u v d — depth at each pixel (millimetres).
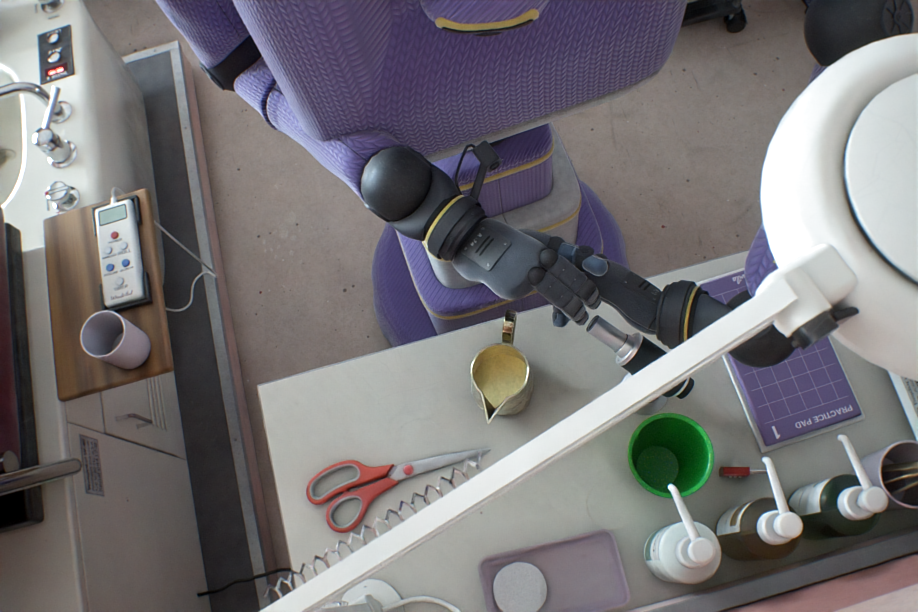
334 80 690
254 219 1998
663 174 1936
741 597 754
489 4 616
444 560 882
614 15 745
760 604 725
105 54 1707
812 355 900
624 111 1998
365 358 961
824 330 381
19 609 1159
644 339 799
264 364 1879
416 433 928
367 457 924
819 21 690
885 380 897
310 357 1874
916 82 428
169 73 2028
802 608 620
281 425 945
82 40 1605
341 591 451
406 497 907
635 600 851
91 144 1523
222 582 1627
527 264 710
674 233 1887
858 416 883
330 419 942
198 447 1719
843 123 429
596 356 937
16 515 1160
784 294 383
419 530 420
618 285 751
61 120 1539
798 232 418
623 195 1928
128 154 1701
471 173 1122
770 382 895
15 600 1164
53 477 1099
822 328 381
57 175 1505
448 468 912
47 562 1178
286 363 1875
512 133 883
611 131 1984
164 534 1498
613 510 882
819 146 423
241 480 1686
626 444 903
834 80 438
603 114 2000
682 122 1974
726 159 1933
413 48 717
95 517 1268
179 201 1909
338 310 1904
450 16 625
